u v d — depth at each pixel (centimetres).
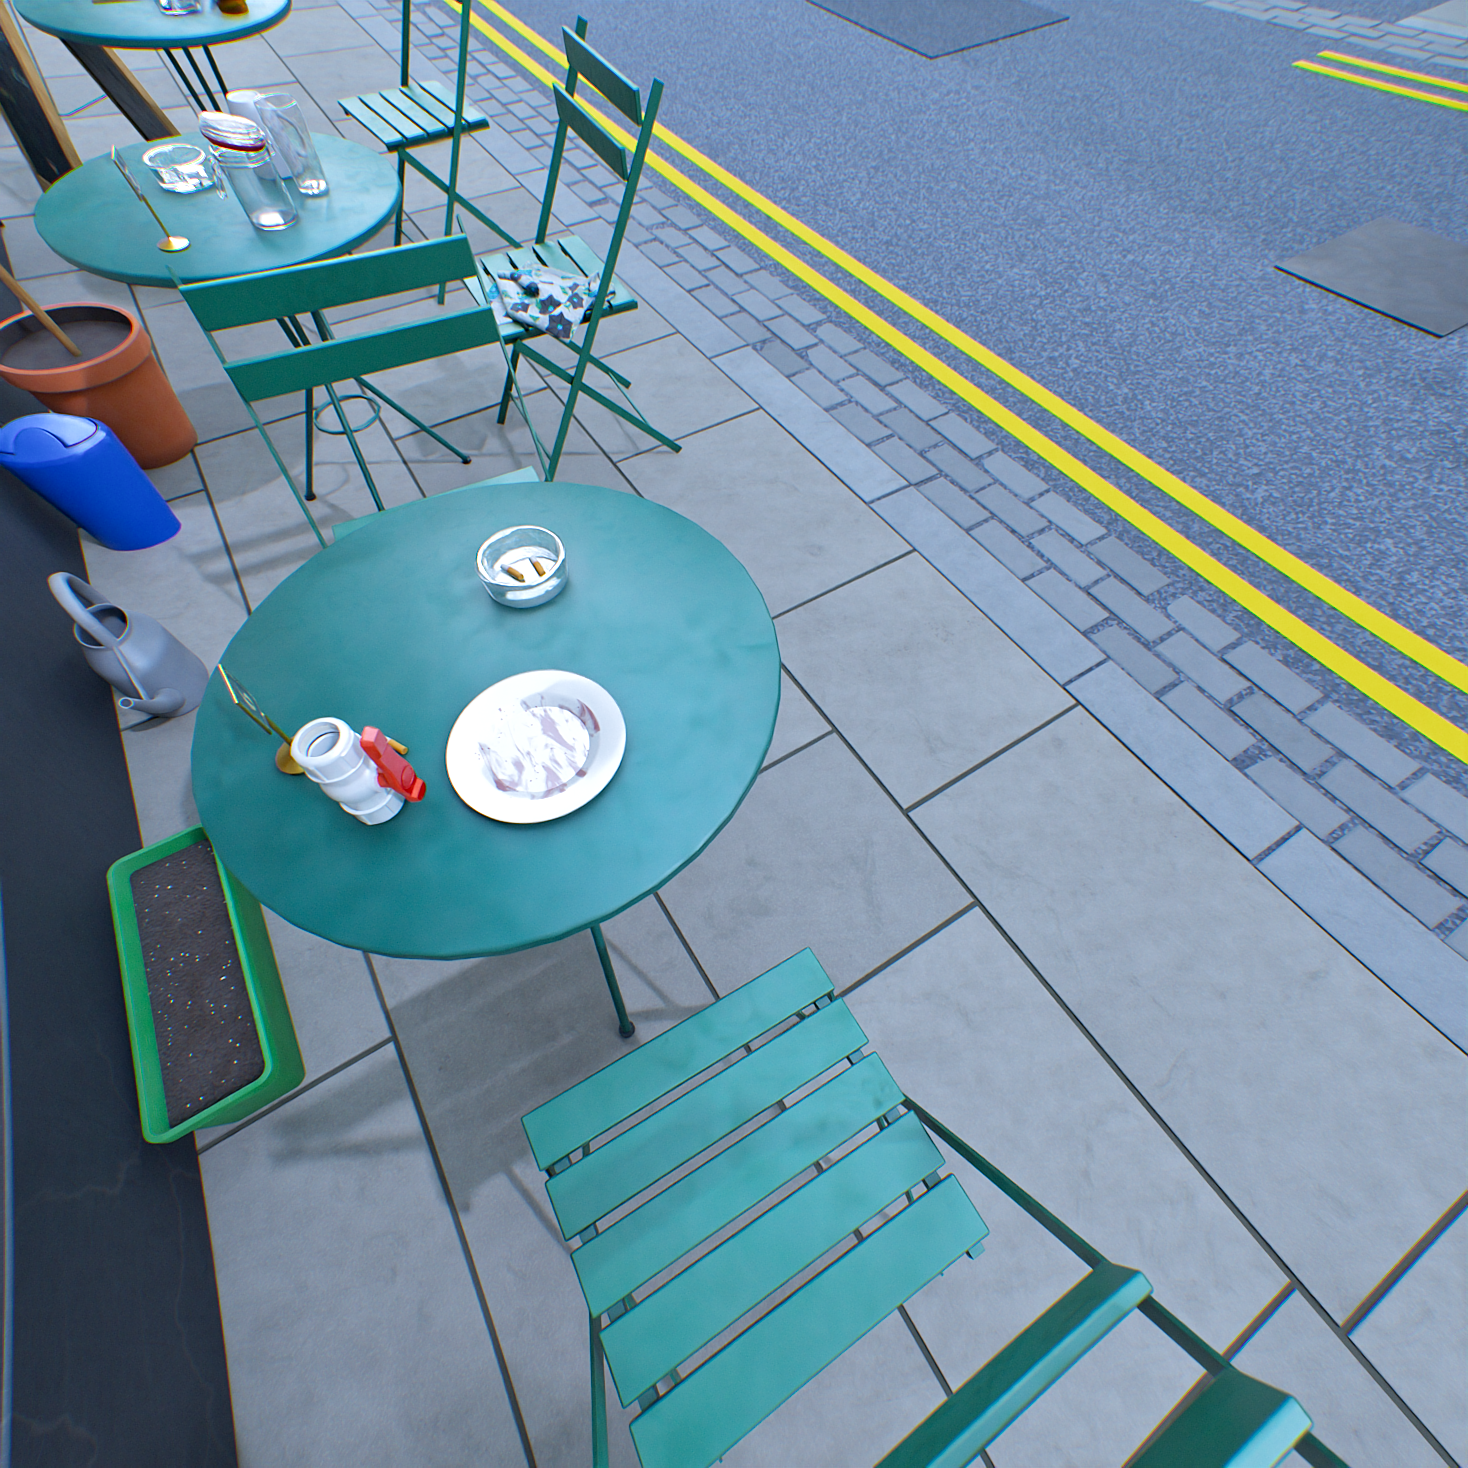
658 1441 62.0
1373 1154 112.4
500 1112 114.9
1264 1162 111.5
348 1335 100.5
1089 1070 118.2
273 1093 112.2
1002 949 129.0
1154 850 139.1
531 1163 111.1
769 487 196.3
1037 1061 119.0
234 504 193.3
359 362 106.0
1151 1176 110.3
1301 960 127.8
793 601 173.9
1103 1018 122.5
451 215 231.8
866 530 187.1
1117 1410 96.7
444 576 80.5
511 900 60.3
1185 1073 117.9
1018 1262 104.6
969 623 170.0
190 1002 111.6
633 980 126.1
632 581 80.0
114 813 135.9
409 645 75.1
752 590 79.2
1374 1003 124.1
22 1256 81.1
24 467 159.4
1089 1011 123.1
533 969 127.1
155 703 136.2
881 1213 107.7
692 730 69.4
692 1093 76.2
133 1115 103.7
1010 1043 120.5
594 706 69.3
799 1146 73.5
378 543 83.4
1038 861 137.9
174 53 368.9
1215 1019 122.4
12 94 234.6
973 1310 101.7
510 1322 100.9
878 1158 72.9
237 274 117.3
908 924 131.4
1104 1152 112.0
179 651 152.8
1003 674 162.0
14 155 302.6
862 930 130.8
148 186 132.2
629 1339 65.4
